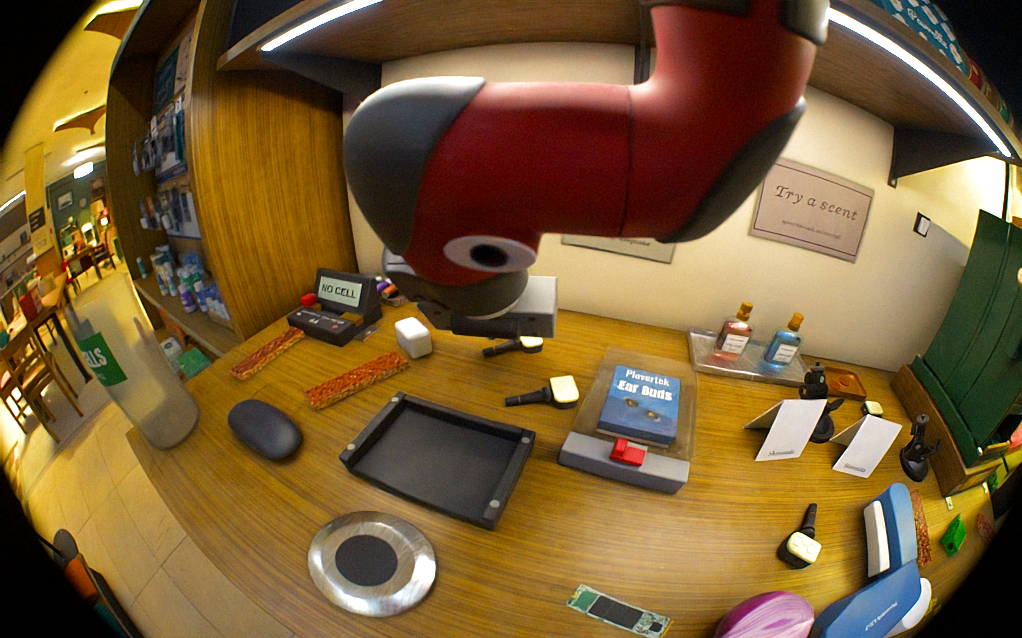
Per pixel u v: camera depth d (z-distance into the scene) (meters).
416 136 0.113
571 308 0.524
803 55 0.053
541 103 0.111
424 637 0.119
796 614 0.074
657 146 0.103
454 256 0.169
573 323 0.492
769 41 0.053
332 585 0.137
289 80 0.342
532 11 0.221
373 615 0.125
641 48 0.214
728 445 0.278
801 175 0.300
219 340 0.570
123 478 0.594
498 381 0.372
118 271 2.966
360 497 0.223
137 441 0.189
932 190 0.191
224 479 0.200
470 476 0.245
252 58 0.221
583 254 0.471
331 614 0.120
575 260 0.480
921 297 0.272
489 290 0.223
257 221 0.399
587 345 0.442
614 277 0.473
